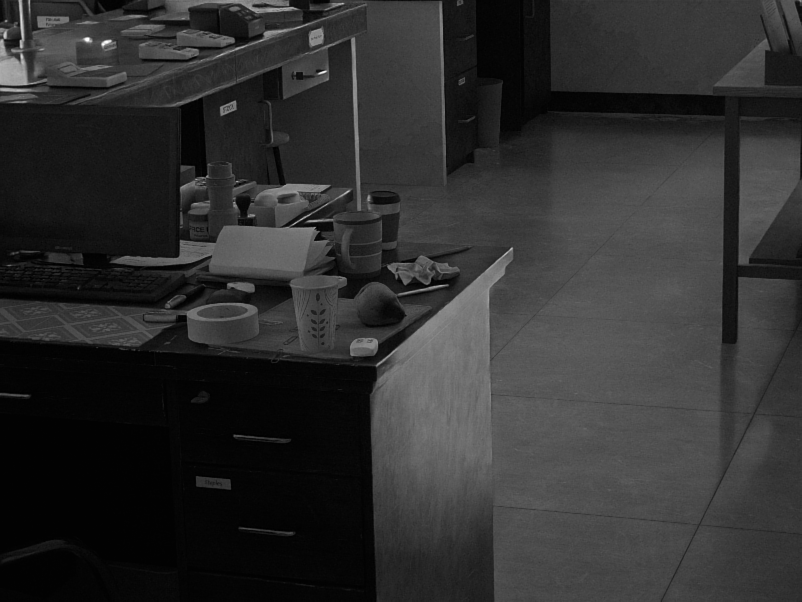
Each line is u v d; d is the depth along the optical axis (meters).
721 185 7.855
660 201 7.601
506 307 6.170
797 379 5.364
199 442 3.221
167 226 3.534
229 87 5.887
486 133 8.760
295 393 3.142
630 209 7.480
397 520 3.274
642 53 9.457
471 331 3.631
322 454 3.154
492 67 9.131
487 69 9.141
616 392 5.300
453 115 8.071
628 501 4.512
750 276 5.649
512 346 5.752
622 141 8.839
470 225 7.297
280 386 3.110
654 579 4.076
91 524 4.254
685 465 4.733
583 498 4.539
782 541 4.254
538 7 9.271
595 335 5.837
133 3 6.830
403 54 7.910
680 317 6.000
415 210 7.575
